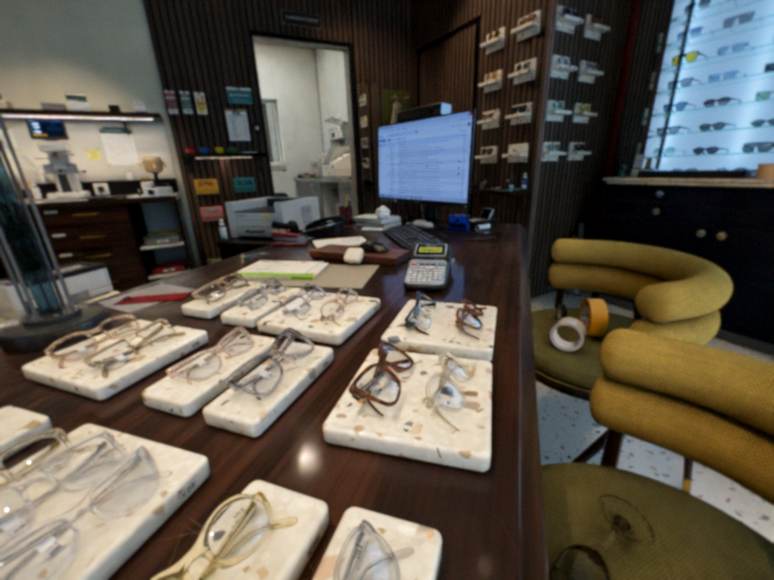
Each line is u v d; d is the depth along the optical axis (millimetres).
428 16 3150
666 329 846
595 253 1300
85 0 2400
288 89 6007
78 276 882
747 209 1873
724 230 1972
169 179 2826
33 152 2486
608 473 660
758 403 483
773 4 1907
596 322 1113
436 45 3125
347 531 272
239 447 390
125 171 2751
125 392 496
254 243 1766
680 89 2328
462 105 2974
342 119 5526
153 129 2757
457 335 581
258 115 3044
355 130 3491
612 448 680
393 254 1112
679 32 2217
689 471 1125
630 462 1277
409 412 402
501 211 2811
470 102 2885
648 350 576
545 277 2860
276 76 5871
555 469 673
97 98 2566
